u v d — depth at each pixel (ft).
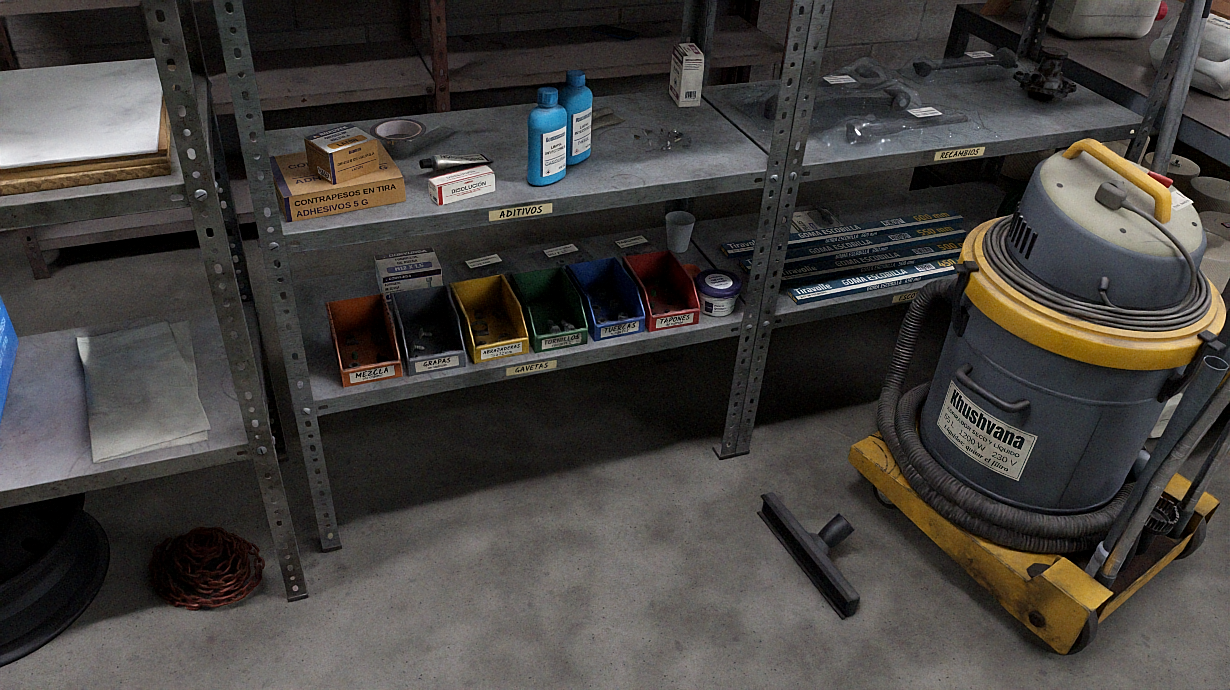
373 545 5.989
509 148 5.489
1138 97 6.518
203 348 5.453
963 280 5.252
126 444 4.759
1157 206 4.784
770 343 7.978
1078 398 5.009
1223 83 6.344
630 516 6.295
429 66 8.866
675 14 10.402
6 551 5.168
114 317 7.859
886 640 5.568
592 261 6.095
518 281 5.964
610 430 6.988
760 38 9.981
